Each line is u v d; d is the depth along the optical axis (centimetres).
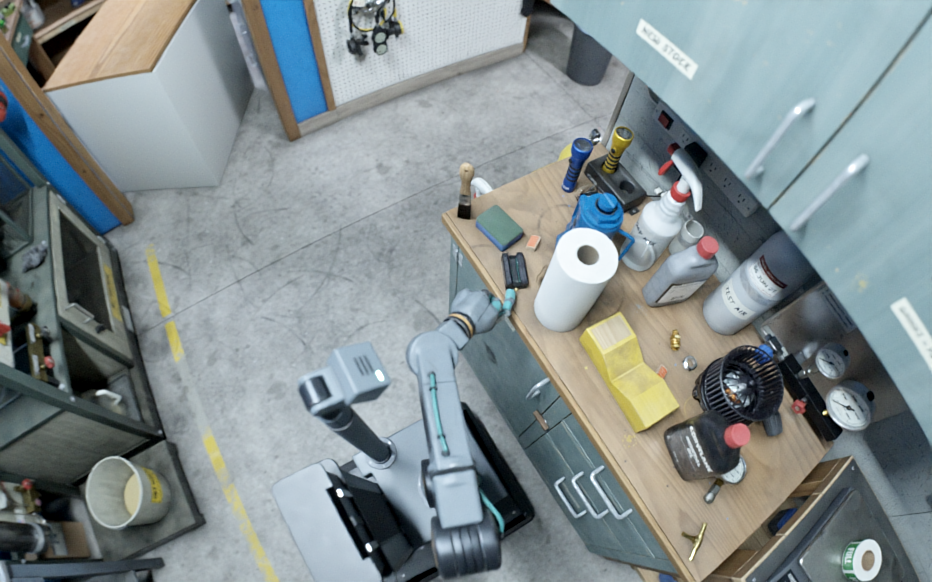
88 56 154.5
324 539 64.8
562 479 134.6
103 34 161.2
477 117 246.4
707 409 86.5
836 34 35.2
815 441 91.3
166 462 155.3
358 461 122.7
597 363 95.2
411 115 244.8
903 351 43.0
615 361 92.6
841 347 73.8
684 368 97.7
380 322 194.7
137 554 142.8
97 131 174.8
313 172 225.8
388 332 193.1
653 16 55.1
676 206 87.2
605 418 92.5
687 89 57.1
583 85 263.5
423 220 216.6
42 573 84.4
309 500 67.2
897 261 40.2
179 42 164.6
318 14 183.0
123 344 166.1
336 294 198.9
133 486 147.1
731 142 55.1
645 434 91.4
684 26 51.8
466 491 65.8
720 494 86.3
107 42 158.3
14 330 118.6
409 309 197.8
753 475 88.0
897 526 78.0
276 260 204.3
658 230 92.4
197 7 173.0
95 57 153.9
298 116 224.8
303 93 214.6
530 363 113.9
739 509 85.0
